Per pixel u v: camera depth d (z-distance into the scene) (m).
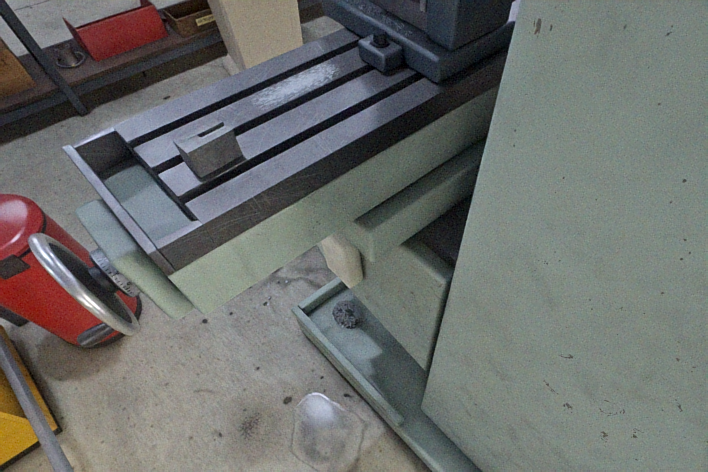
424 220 0.612
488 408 0.695
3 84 1.646
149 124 0.439
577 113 0.250
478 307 0.498
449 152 0.584
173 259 0.375
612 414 0.427
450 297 0.540
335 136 0.435
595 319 0.355
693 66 0.193
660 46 0.198
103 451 1.130
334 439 1.159
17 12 2.273
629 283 0.302
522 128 0.287
